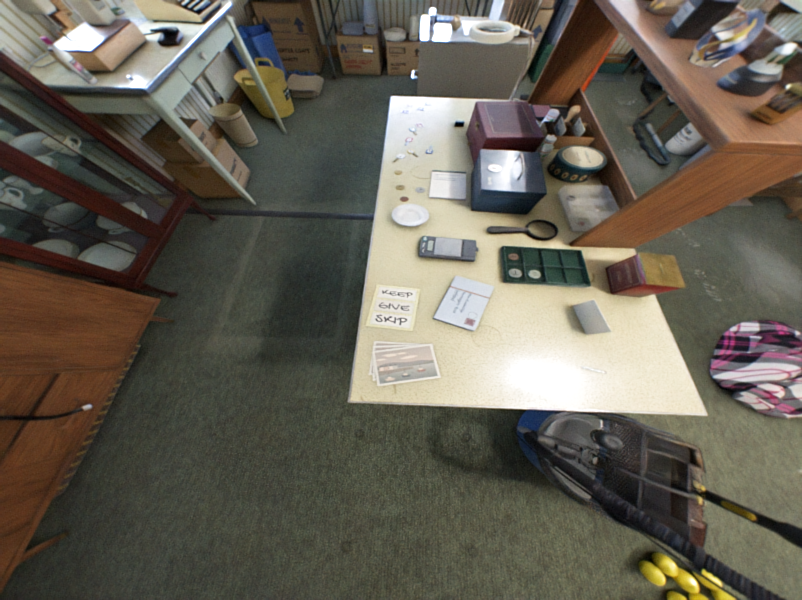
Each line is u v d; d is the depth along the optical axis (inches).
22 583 32.35
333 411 41.82
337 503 36.39
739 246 58.53
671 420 41.83
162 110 38.02
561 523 35.69
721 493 37.47
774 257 57.22
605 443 27.21
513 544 34.62
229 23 50.26
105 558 33.50
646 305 20.15
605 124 80.06
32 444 29.15
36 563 33.20
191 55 42.48
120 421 40.78
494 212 24.37
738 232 60.45
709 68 14.62
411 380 17.16
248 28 73.42
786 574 33.60
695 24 15.62
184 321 48.61
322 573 33.10
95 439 39.61
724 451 39.91
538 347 18.50
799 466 39.12
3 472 27.42
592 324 18.24
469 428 40.93
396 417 41.53
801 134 11.78
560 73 29.58
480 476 38.05
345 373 44.59
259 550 34.03
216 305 50.20
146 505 36.03
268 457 38.81
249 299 50.88
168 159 53.17
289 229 59.19
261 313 49.55
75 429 32.99
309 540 34.55
